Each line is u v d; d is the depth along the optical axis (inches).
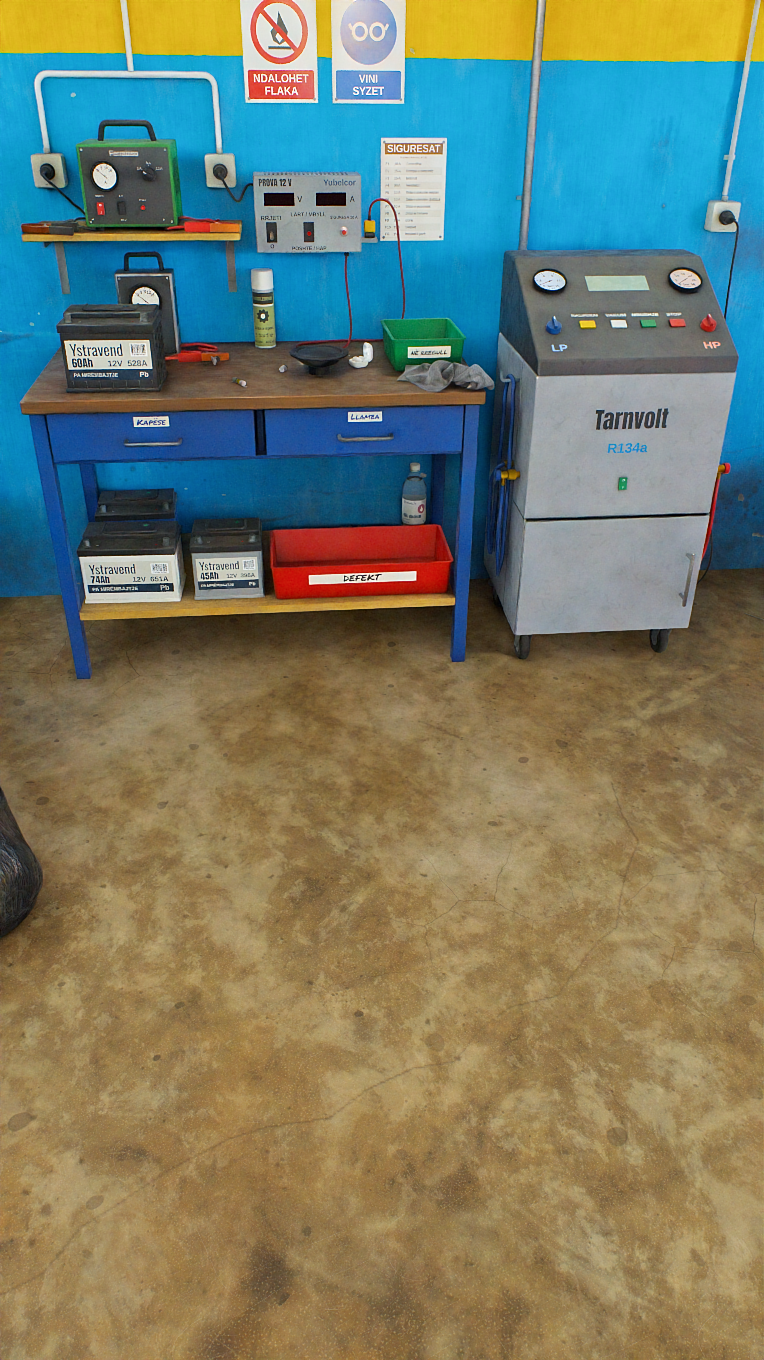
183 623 128.64
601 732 108.38
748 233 119.57
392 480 131.46
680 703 113.43
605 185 115.14
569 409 102.71
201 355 111.42
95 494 125.91
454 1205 63.37
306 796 98.54
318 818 95.69
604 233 117.90
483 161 112.53
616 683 116.98
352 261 116.69
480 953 81.33
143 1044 73.56
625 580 113.58
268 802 97.69
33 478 126.42
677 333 102.89
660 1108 69.38
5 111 105.36
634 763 103.62
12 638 124.96
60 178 107.42
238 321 118.93
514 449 111.65
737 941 82.66
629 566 112.67
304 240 110.85
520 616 114.67
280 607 114.47
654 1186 64.55
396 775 101.56
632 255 109.48
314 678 117.41
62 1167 65.34
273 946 81.80
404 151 111.06
